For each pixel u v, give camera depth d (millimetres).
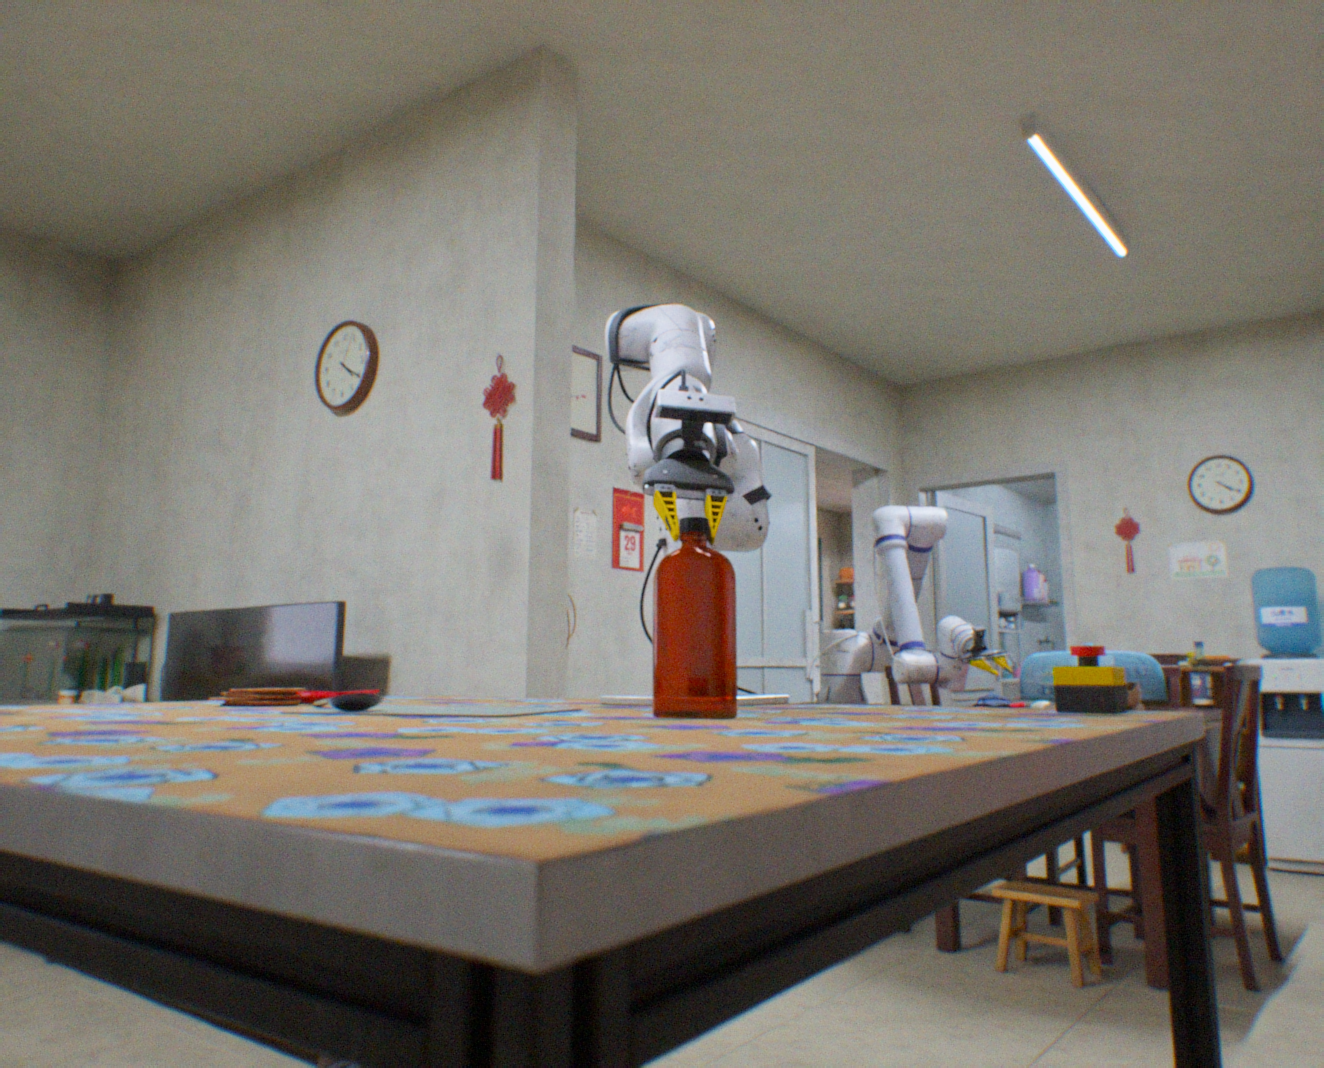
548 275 2850
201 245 4044
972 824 567
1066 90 3162
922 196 3869
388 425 3129
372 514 3116
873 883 478
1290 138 3447
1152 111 3280
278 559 3398
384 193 3315
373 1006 322
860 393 5967
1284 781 4560
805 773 495
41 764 542
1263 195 3861
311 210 3575
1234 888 2914
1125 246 4244
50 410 4214
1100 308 5068
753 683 4649
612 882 293
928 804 492
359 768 520
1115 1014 2667
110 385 4379
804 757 586
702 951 345
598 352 4077
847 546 9658
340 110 3275
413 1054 300
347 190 3452
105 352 4415
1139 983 2931
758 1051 2408
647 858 308
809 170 3668
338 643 2818
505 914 275
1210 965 1155
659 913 310
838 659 3886
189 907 376
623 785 444
